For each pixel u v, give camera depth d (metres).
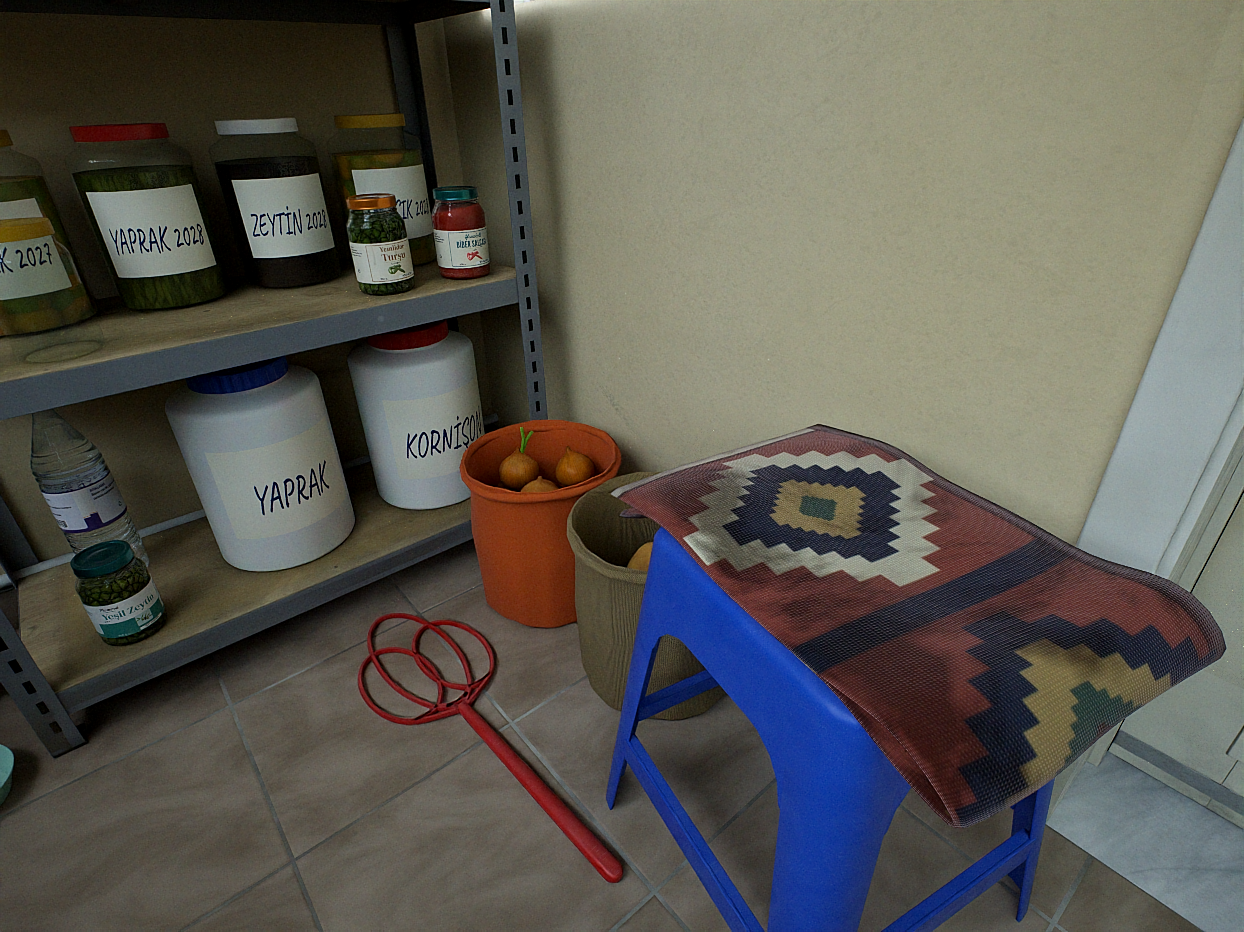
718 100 0.808
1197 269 0.509
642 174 0.949
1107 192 0.545
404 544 1.145
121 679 0.917
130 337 0.847
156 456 1.171
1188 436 0.548
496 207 1.279
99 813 0.827
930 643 0.443
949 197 0.641
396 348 1.120
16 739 0.926
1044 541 0.536
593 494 0.964
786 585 0.516
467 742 0.909
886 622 0.468
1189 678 0.761
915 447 0.759
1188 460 0.554
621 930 0.700
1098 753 0.846
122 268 0.915
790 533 0.568
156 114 1.000
